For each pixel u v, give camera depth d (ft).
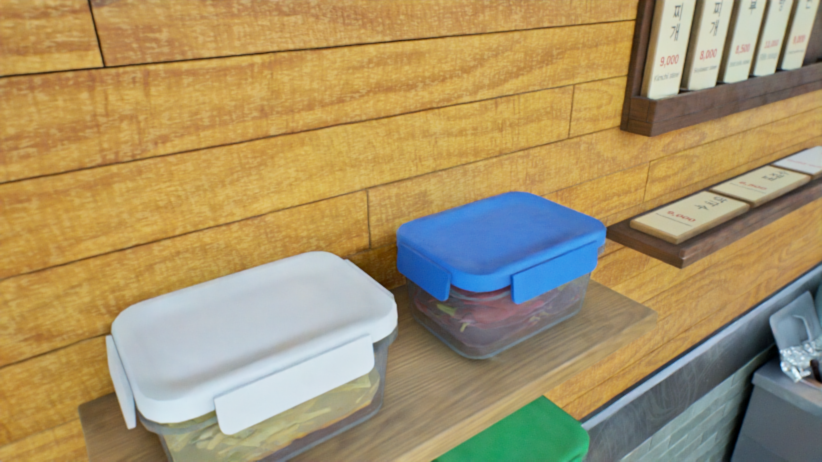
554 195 2.483
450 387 1.581
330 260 1.589
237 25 1.448
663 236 2.651
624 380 3.558
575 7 2.155
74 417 1.549
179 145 1.465
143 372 1.150
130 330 1.286
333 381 1.248
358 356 1.274
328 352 1.224
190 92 1.436
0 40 1.179
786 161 3.596
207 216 1.578
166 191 1.488
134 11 1.303
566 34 2.177
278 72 1.554
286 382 1.178
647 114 2.458
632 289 3.214
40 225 1.342
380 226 1.955
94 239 1.423
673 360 3.925
